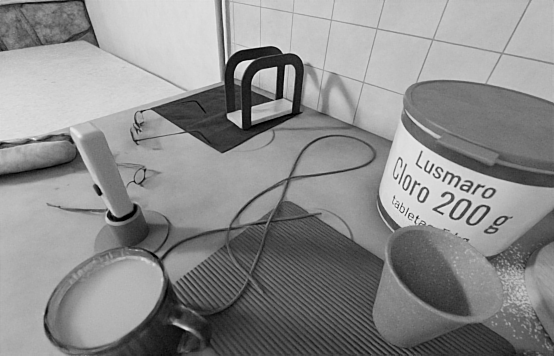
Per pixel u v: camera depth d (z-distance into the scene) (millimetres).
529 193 248
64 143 429
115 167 272
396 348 256
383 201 384
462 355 255
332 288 301
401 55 483
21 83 836
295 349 252
